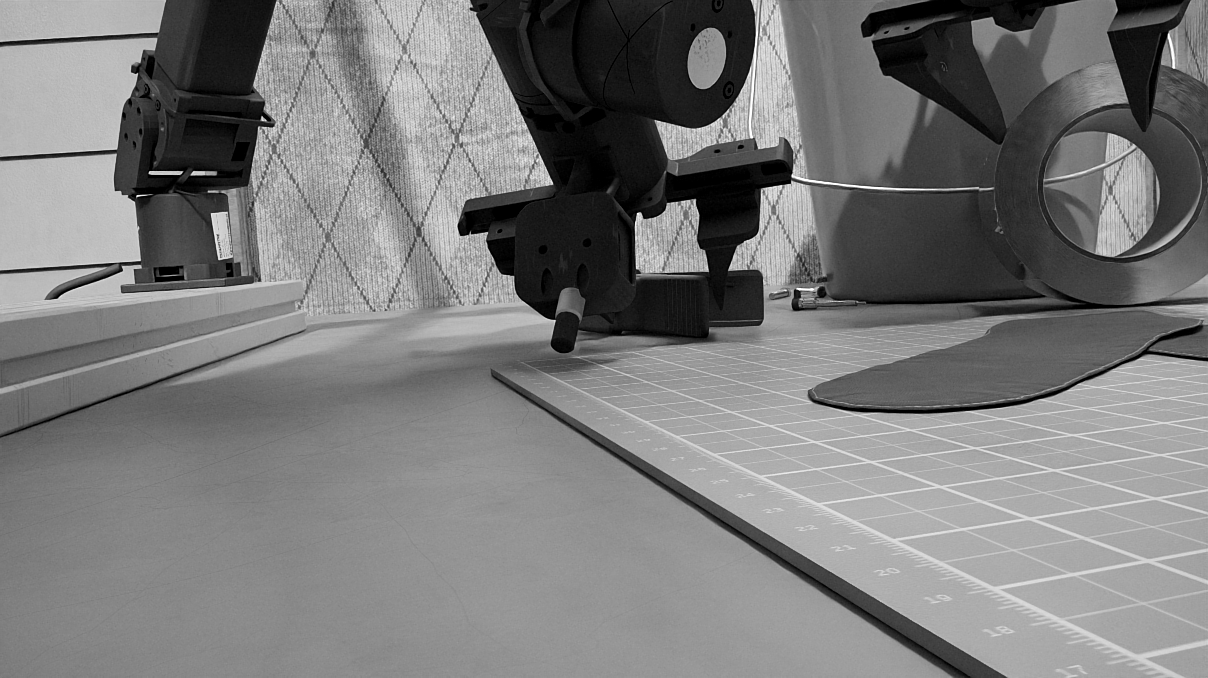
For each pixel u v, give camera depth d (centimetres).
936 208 66.7
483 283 105.1
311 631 14.6
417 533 19.4
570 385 36.7
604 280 42.5
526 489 22.5
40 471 28.1
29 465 29.1
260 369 52.6
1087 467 19.9
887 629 13.3
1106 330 39.4
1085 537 15.6
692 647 13.1
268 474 25.8
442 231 104.4
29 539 20.7
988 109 56.6
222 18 63.3
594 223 43.4
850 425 25.9
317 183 103.2
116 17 103.9
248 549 19.0
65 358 41.1
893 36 53.9
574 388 35.9
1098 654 11.4
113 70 104.5
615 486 22.2
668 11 37.6
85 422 37.1
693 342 52.5
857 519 17.4
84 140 104.7
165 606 16.0
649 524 19.1
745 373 37.0
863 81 67.6
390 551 18.3
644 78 38.6
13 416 35.4
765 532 17.0
